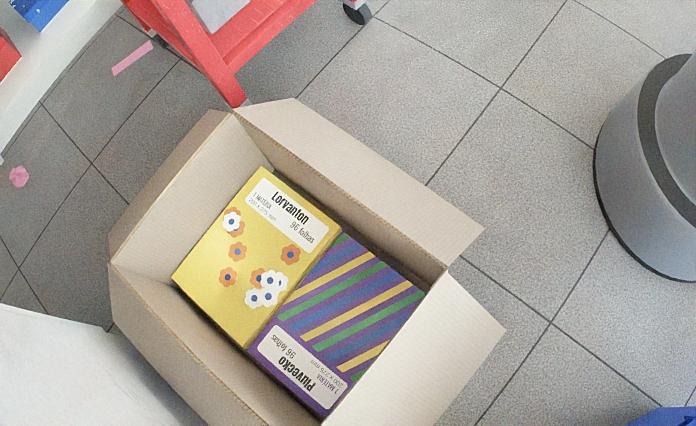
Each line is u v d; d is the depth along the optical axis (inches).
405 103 39.49
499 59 39.55
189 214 33.09
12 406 16.89
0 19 48.19
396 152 38.31
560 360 31.84
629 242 32.09
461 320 26.40
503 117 37.91
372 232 32.05
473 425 31.47
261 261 34.58
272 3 33.94
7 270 41.00
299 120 32.52
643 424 26.82
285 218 35.28
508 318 33.35
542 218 35.08
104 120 44.08
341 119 39.88
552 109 37.52
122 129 43.30
